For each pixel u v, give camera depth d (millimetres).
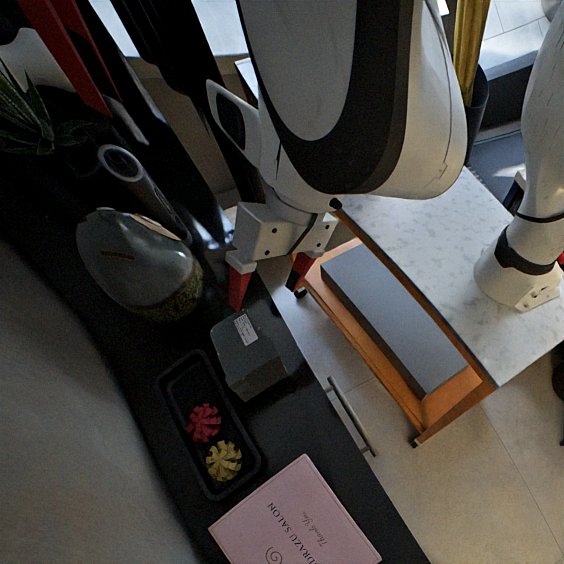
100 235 339
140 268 355
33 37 423
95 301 438
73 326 426
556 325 686
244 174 803
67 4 325
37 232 430
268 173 237
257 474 495
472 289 645
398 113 144
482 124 1652
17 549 213
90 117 456
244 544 398
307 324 1394
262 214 257
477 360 642
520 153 1732
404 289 1165
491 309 652
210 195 487
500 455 1555
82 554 249
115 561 278
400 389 1246
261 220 251
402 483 1452
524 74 1558
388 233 613
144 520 366
